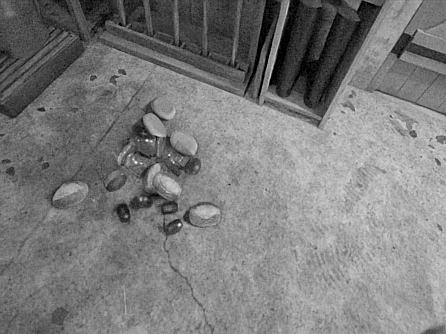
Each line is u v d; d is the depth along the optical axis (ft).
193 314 2.424
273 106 3.976
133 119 3.507
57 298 2.353
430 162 3.792
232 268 2.680
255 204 3.087
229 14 4.321
